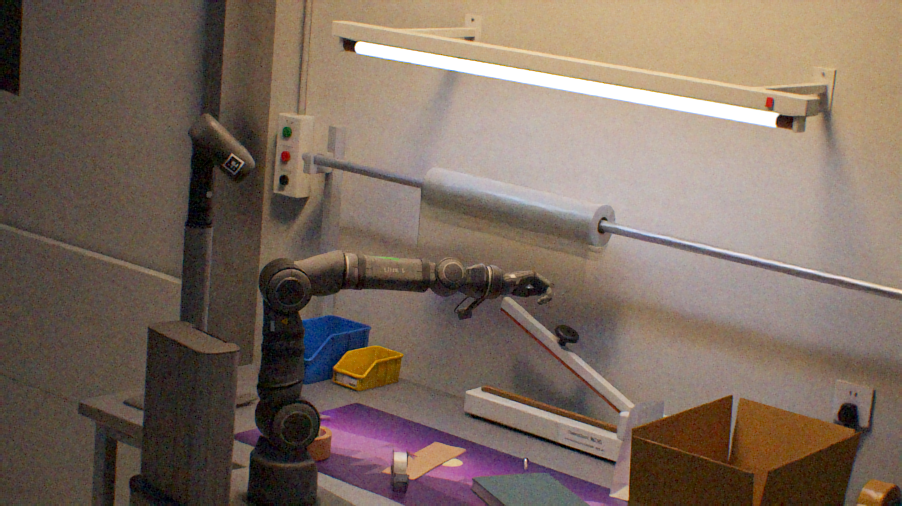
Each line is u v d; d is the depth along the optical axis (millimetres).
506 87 4317
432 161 4491
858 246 3765
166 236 4984
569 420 4148
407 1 4488
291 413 3291
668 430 3327
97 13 5071
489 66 3926
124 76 5026
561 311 4283
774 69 3847
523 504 3653
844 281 3634
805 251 3846
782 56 3832
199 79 4830
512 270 4365
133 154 5036
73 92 5176
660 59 4029
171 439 3172
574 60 3768
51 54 5222
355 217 4681
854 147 3747
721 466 3097
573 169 4216
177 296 4913
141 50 4968
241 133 4775
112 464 4205
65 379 5270
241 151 3243
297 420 3296
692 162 4004
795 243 3860
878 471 3791
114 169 5096
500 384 4427
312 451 3878
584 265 4225
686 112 4000
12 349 5421
